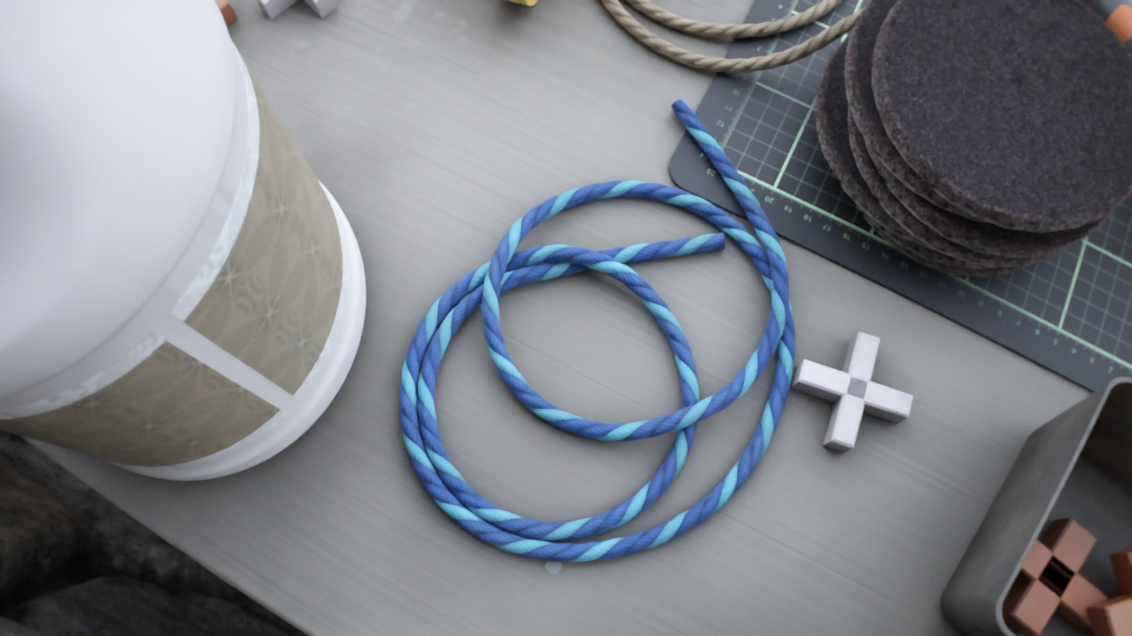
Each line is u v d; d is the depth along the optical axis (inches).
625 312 14.69
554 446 14.01
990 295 14.60
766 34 16.11
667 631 13.08
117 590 21.44
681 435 13.75
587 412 14.17
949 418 14.03
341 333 13.26
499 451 13.99
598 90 16.03
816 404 14.15
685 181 15.33
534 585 13.33
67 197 6.81
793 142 15.55
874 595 13.18
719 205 15.18
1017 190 12.26
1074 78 12.84
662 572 13.36
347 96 16.09
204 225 8.36
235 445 12.31
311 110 16.01
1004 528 12.05
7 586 18.93
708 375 14.33
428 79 16.17
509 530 13.37
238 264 9.32
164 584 26.49
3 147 6.35
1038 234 12.84
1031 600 12.41
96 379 8.36
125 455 11.08
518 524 13.32
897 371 14.30
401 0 16.77
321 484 13.85
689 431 13.75
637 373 14.36
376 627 13.15
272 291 10.38
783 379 13.98
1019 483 12.66
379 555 13.50
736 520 13.59
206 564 13.47
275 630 26.71
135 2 7.24
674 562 13.41
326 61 16.35
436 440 13.74
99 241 7.11
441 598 13.28
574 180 15.46
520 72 16.18
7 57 6.12
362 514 13.70
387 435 14.09
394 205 15.36
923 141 12.51
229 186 8.67
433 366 14.12
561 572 13.39
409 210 15.33
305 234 11.16
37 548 20.68
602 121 15.82
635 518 13.63
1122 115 12.63
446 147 15.71
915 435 13.95
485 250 15.07
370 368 14.45
